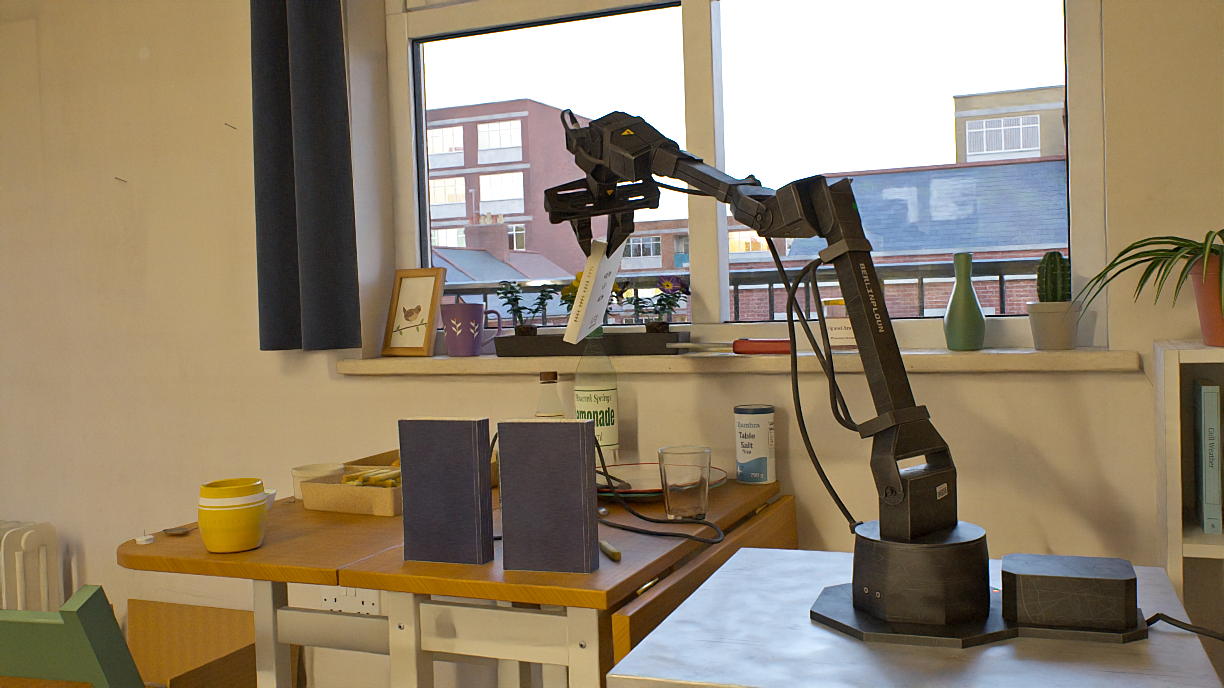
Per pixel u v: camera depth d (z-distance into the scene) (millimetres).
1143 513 1705
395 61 2355
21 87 2613
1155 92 1673
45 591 2480
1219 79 1639
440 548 1371
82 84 2536
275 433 2361
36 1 2582
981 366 1756
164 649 2463
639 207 1455
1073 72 1836
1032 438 1764
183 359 2453
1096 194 1830
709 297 2100
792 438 1918
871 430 1067
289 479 2352
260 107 2205
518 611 1330
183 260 2440
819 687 889
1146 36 1675
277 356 2350
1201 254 1412
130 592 2546
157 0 2437
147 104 2462
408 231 2361
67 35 2548
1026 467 1769
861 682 897
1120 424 1712
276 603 1600
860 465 1873
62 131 2567
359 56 2277
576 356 2073
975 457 1799
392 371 2195
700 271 2105
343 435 2291
